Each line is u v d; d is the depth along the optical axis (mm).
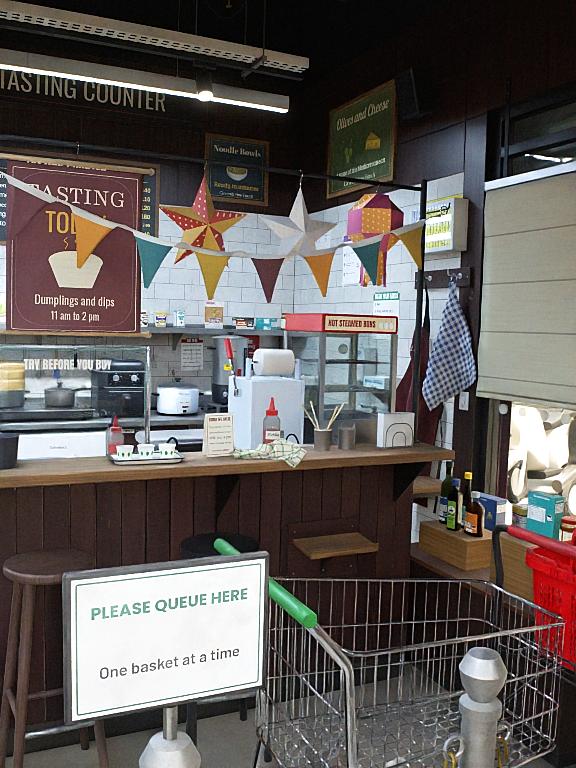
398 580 1801
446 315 3415
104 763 2172
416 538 3802
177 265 4710
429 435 3629
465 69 3402
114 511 2438
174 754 762
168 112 4576
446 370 3439
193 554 2313
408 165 3833
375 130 4098
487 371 3235
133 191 2344
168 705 773
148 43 3285
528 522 2605
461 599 2782
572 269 2789
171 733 775
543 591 1864
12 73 4159
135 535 2477
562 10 2853
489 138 3292
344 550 2630
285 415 2885
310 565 2767
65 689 725
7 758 2346
